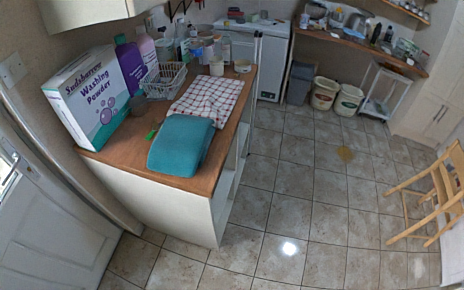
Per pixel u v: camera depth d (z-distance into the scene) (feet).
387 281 3.180
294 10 5.911
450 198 2.274
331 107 7.187
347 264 3.675
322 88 6.349
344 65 6.790
